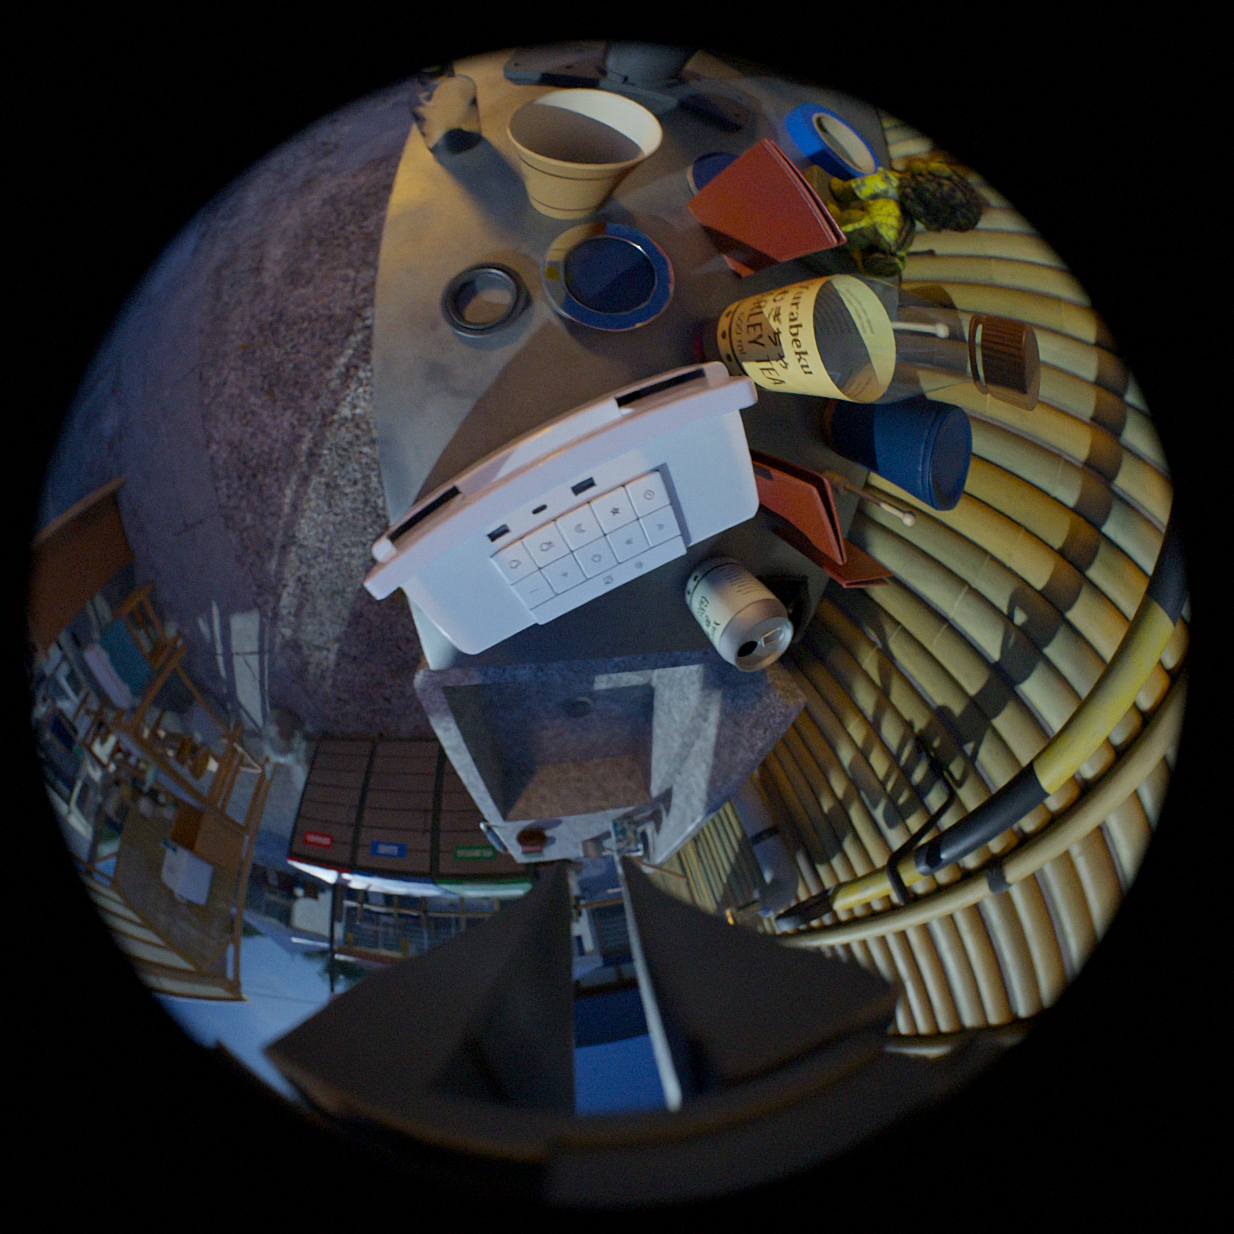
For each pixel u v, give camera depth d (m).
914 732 0.282
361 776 1.311
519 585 0.191
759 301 0.100
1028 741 0.119
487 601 0.196
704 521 0.193
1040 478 0.091
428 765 1.459
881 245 0.062
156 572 0.545
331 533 0.889
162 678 0.610
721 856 0.732
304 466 0.716
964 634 0.218
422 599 0.184
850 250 0.085
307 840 0.933
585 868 4.555
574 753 0.857
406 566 0.120
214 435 0.456
